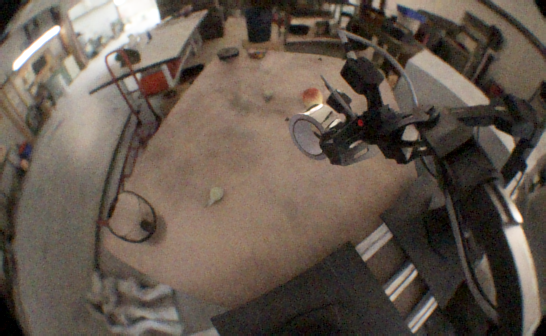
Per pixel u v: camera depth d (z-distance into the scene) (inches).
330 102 15.62
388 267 16.16
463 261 4.60
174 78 74.41
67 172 56.79
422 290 14.11
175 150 24.05
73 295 28.24
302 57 38.08
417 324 10.91
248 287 15.60
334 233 18.51
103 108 81.67
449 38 85.82
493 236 2.13
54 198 48.25
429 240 15.45
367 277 14.32
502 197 2.37
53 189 50.76
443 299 11.61
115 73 43.75
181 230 18.34
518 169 5.71
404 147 7.37
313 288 14.09
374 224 18.86
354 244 17.79
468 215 3.20
